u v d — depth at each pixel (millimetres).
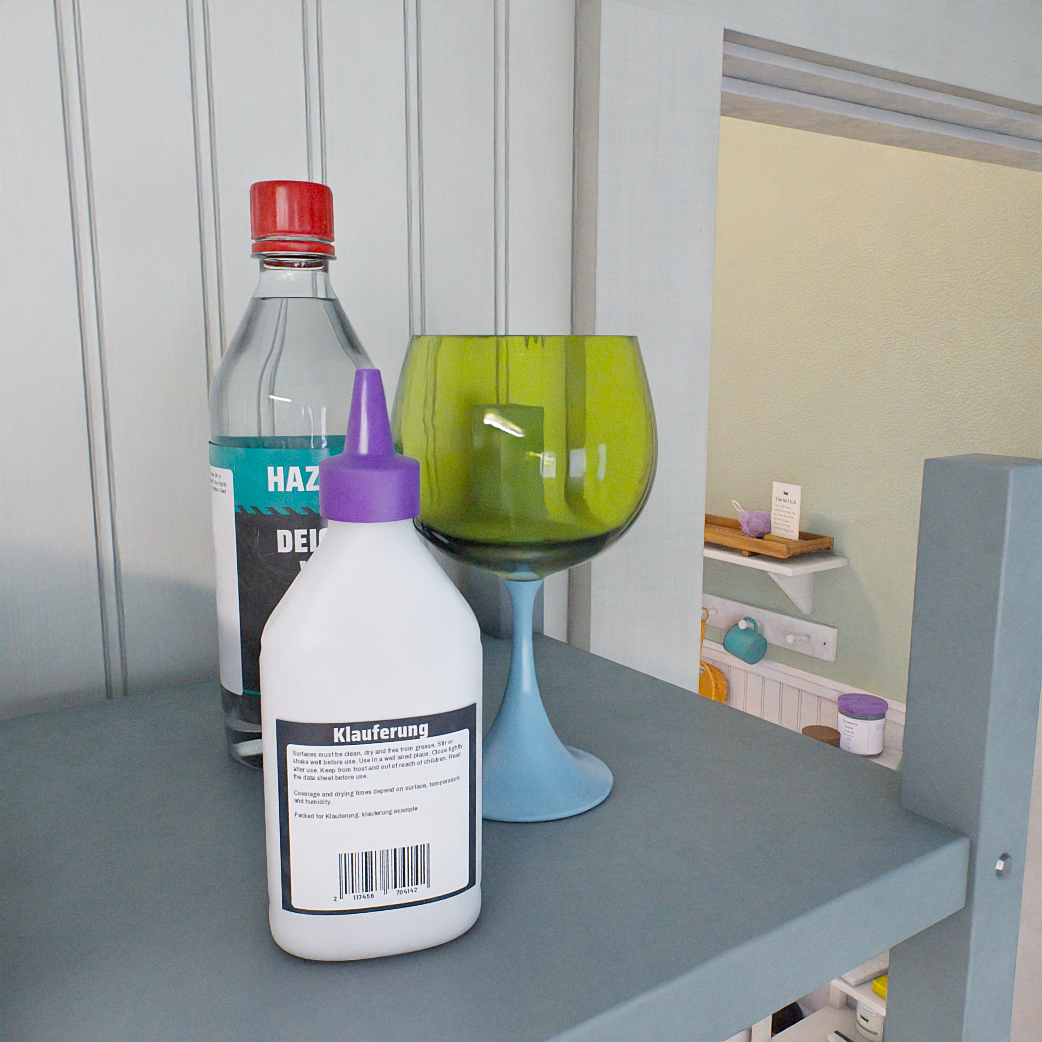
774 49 773
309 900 299
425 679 293
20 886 350
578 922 328
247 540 420
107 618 553
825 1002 2794
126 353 539
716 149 733
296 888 300
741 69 798
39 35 495
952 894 385
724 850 375
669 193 713
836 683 2661
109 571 550
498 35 641
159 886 349
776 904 339
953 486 378
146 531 558
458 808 306
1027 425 2203
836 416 2594
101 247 524
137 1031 277
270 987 295
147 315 542
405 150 615
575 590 739
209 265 557
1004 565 366
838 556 2618
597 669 579
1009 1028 419
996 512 366
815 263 2600
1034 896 1497
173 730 487
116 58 516
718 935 321
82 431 532
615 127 677
